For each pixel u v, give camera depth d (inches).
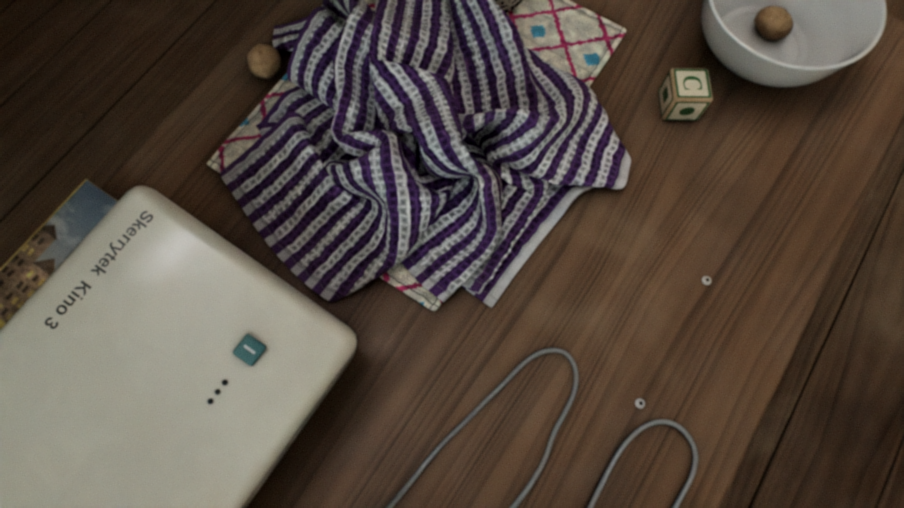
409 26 21.29
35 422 14.30
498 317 19.41
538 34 22.93
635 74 22.47
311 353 15.55
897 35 22.97
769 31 22.03
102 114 41.34
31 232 38.45
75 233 19.55
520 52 21.19
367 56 21.04
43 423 14.32
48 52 43.11
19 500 13.87
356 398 18.59
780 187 20.88
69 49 43.16
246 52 22.94
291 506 17.58
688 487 17.52
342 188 19.55
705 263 19.97
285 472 17.89
